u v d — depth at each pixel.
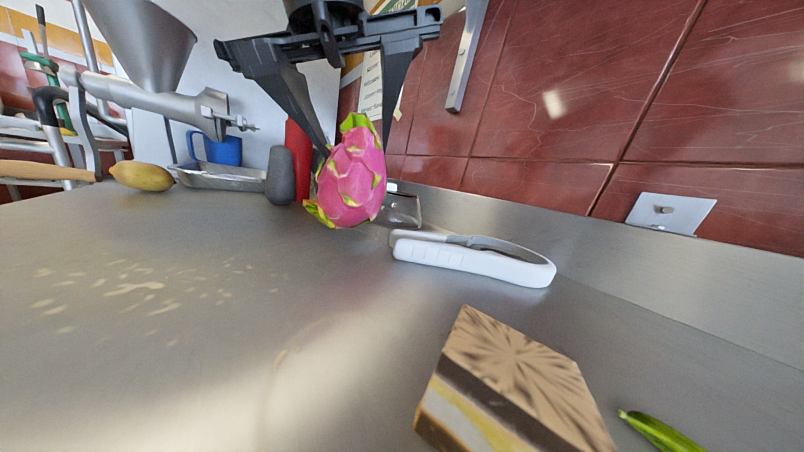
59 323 0.076
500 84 0.317
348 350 0.088
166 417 0.056
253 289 0.115
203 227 0.186
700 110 0.178
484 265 0.192
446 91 0.402
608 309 0.180
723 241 0.171
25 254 0.108
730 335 0.162
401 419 0.067
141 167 0.243
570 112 0.249
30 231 0.129
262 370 0.073
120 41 0.289
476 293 0.162
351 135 0.143
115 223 0.161
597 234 0.222
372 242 0.235
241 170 0.528
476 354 0.054
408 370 0.084
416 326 0.111
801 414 0.102
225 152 0.533
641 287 0.198
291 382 0.071
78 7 0.426
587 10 0.234
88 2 0.265
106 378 0.062
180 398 0.061
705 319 0.171
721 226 0.172
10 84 1.150
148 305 0.091
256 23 0.579
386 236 0.270
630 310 0.187
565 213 0.245
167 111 0.349
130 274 0.108
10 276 0.092
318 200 0.171
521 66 0.292
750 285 0.155
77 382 0.060
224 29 0.544
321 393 0.070
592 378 0.099
